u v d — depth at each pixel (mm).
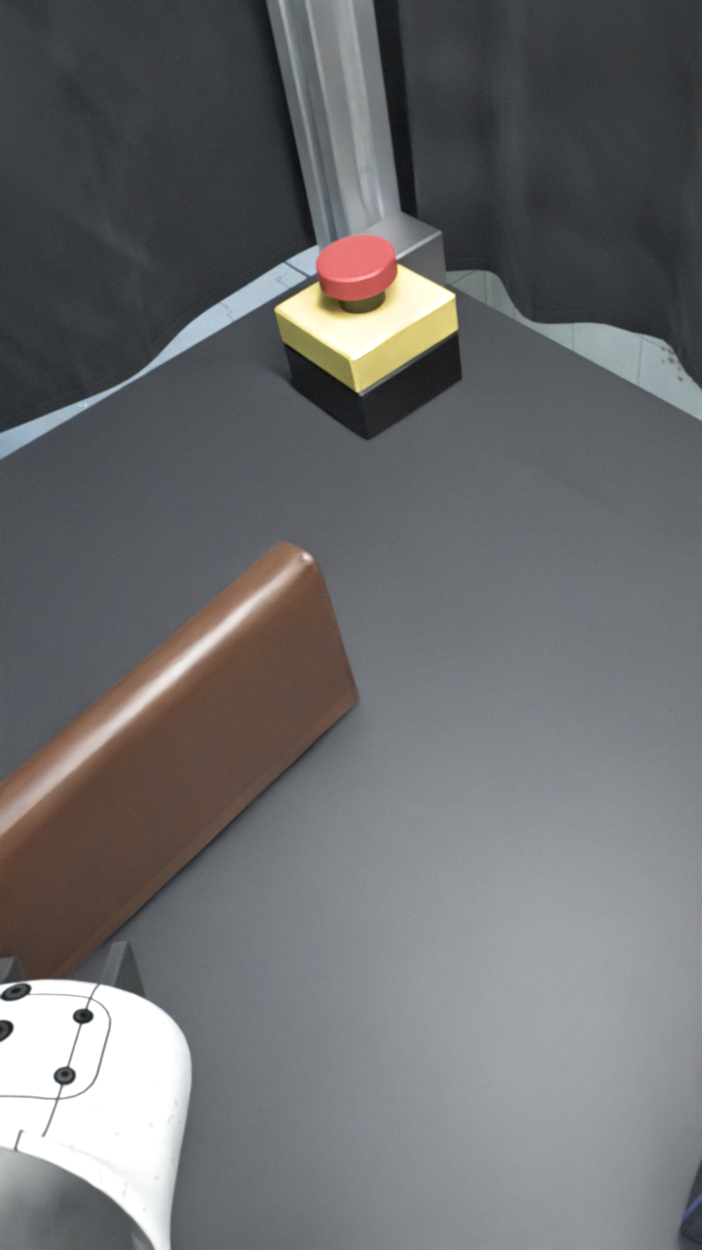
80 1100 193
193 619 327
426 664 410
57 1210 164
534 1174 288
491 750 379
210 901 361
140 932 358
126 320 554
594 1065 304
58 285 517
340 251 475
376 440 503
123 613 459
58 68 462
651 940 324
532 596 422
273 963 342
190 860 372
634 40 409
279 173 584
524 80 444
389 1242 284
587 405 491
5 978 247
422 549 451
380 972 333
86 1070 200
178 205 553
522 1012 317
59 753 297
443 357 501
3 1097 190
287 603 330
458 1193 288
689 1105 292
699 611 402
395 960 335
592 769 367
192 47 507
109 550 487
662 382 1560
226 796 361
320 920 349
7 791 291
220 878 366
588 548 434
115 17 474
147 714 306
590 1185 284
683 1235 271
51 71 459
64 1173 170
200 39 507
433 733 389
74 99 475
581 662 397
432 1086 308
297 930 348
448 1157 295
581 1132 293
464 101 502
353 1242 285
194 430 534
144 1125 196
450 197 547
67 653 449
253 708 345
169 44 498
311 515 477
